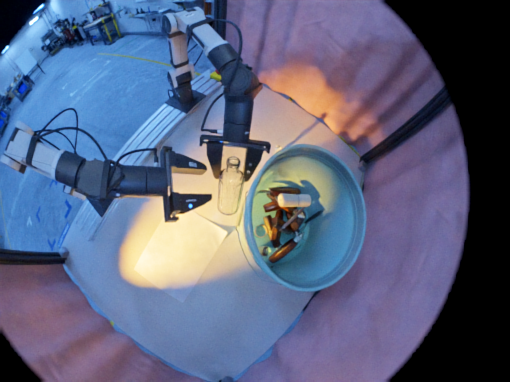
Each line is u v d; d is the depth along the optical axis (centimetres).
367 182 57.7
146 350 104.7
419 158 23.9
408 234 21.9
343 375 11.5
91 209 53.7
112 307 47.6
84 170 21.0
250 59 64.8
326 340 27.3
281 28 39.3
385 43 14.1
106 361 24.2
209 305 49.5
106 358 25.5
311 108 66.2
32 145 15.6
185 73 50.6
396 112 31.3
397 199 32.4
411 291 11.9
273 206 53.4
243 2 33.9
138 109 170.9
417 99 17.6
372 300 23.1
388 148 42.2
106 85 189.7
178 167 33.2
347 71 37.0
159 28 213.8
